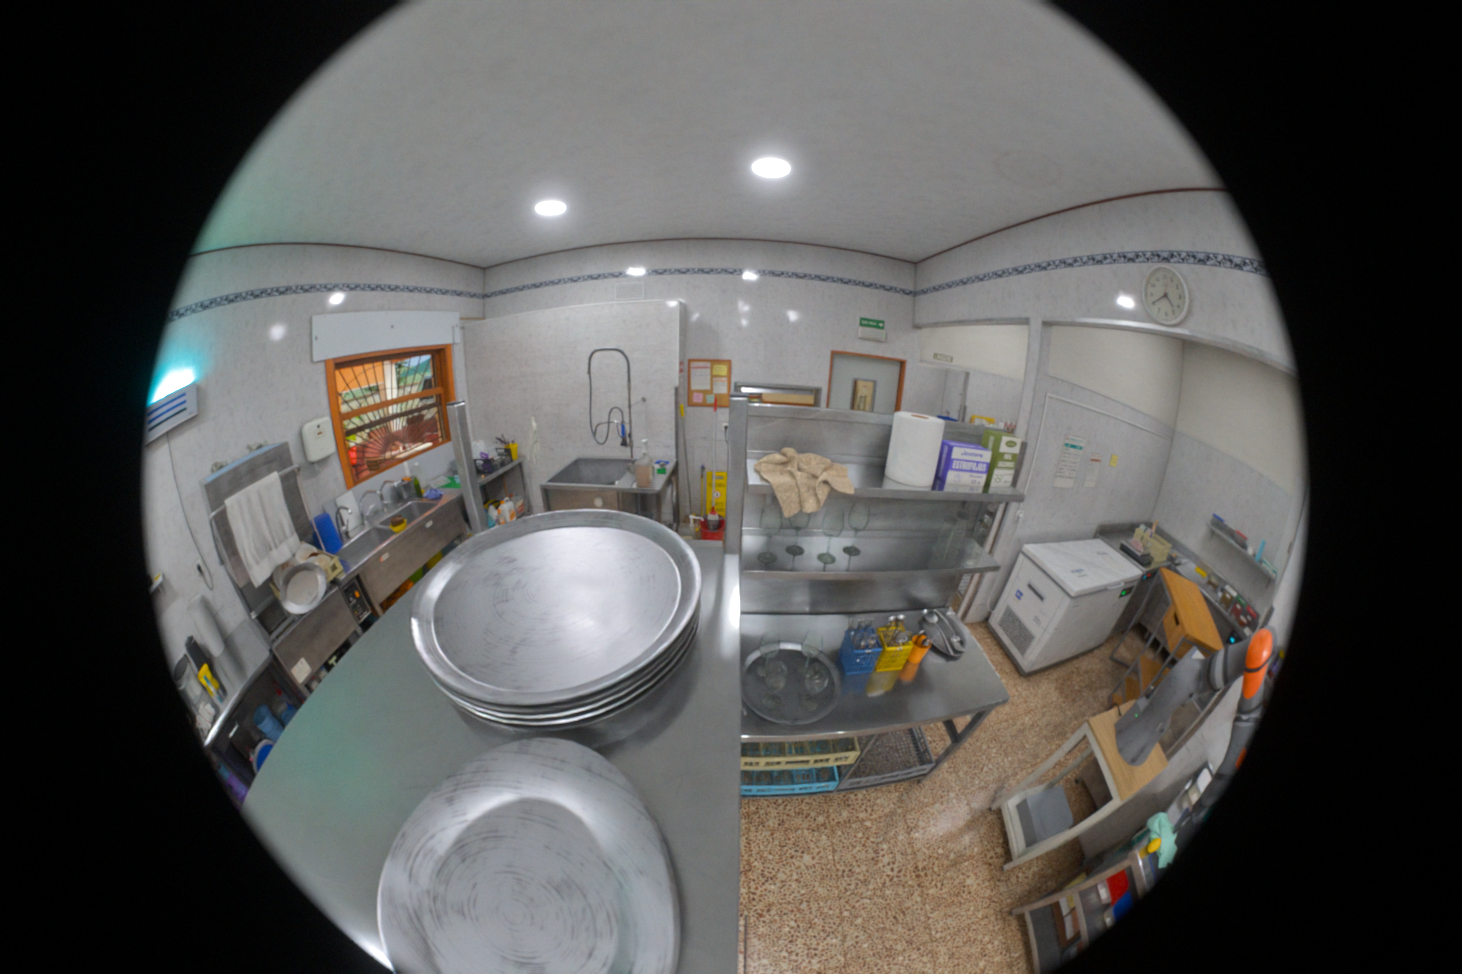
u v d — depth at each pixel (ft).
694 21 1.394
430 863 0.248
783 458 3.448
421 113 1.535
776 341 11.450
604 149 4.282
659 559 1.536
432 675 0.743
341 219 2.754
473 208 5.292
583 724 0.824
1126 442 5.651
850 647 3.666
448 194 4.214
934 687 3.337
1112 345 4.758
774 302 10.936
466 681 0.765
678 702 1.015
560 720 0.790
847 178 5.250
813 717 3.122
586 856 0.420
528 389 10.946
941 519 4.161
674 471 11.786
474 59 1.065
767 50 1.914
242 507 1.649
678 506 12.455
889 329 11.052
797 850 3.310
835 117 3.240
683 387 12.087
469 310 10.096
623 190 6.194
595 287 10.792
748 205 7.317
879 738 5.159
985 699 2.998
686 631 1.097
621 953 0.209
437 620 0.992
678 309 9.943
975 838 2.729
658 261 10.458
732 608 1.482
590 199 6.439
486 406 11.173
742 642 4.246
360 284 4.904
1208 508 3.531
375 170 2.119
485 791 0.484
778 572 3.567
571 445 11.701
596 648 1.019
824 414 3.700
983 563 3.590
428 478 9.107
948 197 4.867
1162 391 4.841
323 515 4.582
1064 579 5.055
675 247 10.260
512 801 0.497
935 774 4.181
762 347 11.548
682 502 13.243
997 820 2.872
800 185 5.921
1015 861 1.810
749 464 3.732
